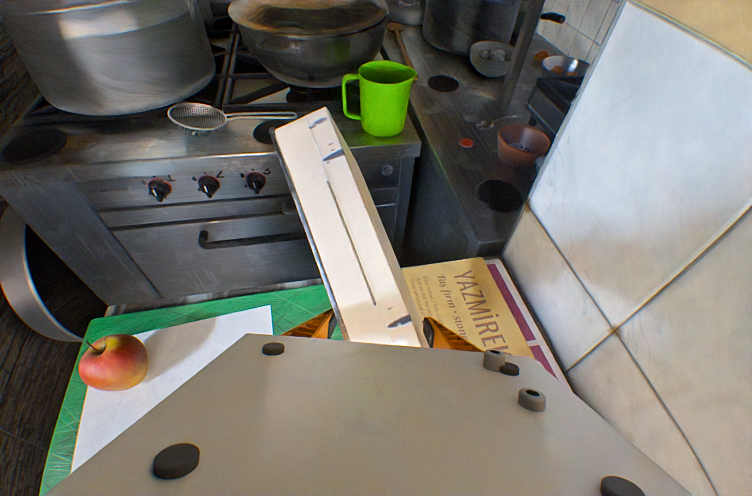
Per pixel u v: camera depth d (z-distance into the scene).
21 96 1.150
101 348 0.385
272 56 0.866
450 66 1.175
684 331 0.312
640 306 0.356
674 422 0.331
